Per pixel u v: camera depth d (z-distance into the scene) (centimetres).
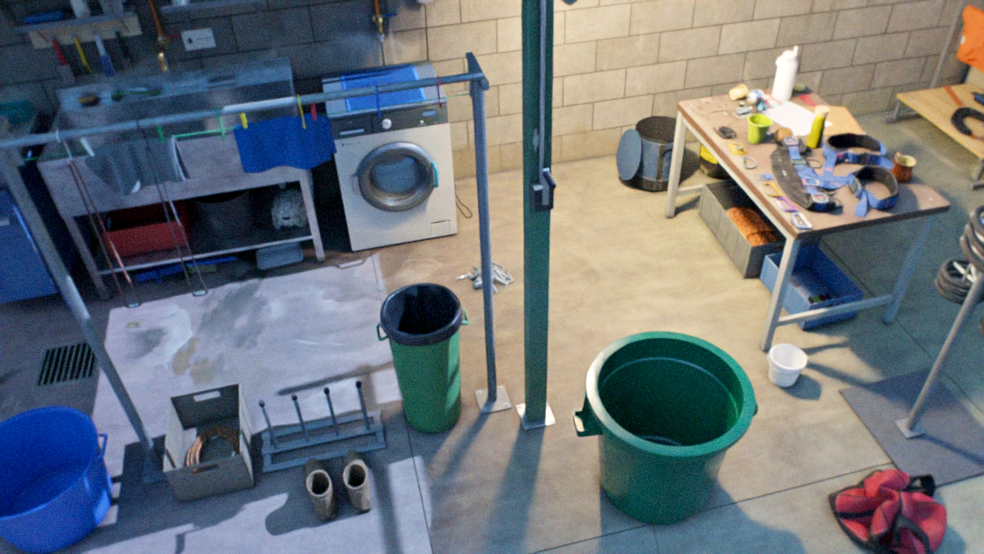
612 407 309.6
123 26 380.0
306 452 328.4
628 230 441.3
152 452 314.3
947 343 292.2
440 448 328.1
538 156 250.7
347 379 359.9
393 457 325.2
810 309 366.1
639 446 258.2
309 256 431.7
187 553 293.1
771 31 474.7
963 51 482.2
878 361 358.2
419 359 301.2
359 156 395.5
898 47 505.5
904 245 423.6
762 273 399.9
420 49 427.8
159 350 378.0
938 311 382.6
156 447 332.4
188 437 334.3
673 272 411.8
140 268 427.4
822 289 395.6
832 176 347.8
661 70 473.4
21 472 313.1
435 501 308.1
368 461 324.0
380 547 293.2
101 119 398.0
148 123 219.7
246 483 312.3
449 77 234.2
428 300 317.1
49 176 356.8
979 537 287.4
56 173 356.7
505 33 433.9
